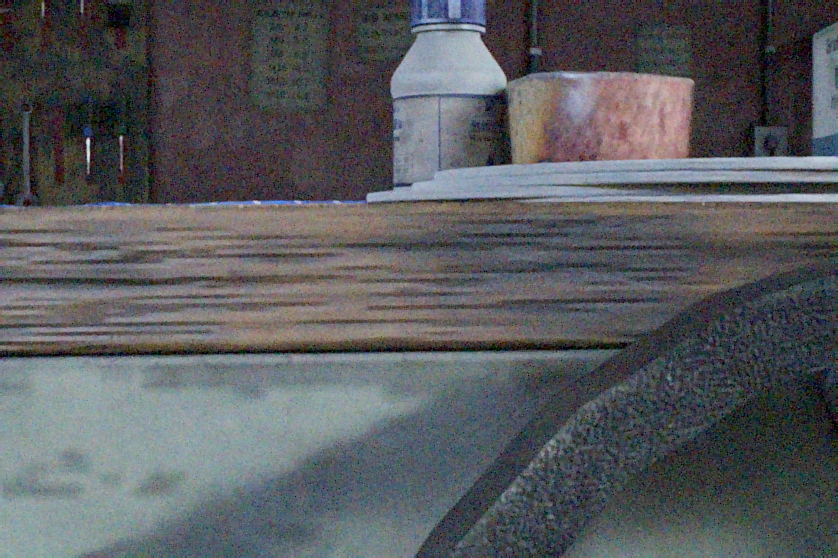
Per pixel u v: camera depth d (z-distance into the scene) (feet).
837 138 2.066
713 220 0.682
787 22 13.392
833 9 13.402
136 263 0.671
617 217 0.680
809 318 0.578
